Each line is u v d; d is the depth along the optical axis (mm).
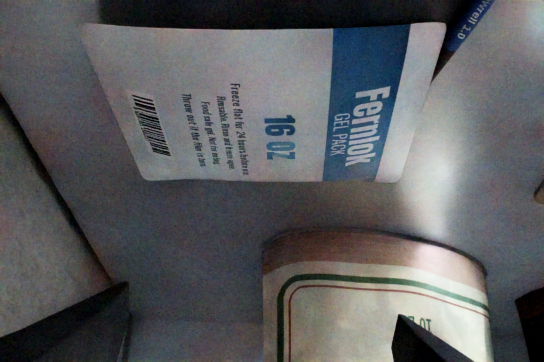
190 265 485
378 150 290
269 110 254
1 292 321
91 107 299
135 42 233
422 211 388
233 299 557
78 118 308
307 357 373
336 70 236
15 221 336
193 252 460
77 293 456
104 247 457
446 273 424
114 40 234
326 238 408
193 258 471
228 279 511
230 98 249
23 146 344
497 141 315
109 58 242
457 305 419
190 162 298
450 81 273
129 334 629
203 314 602
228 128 266
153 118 270
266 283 422
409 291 398
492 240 424
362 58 232
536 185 354
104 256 473
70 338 98
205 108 256
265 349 401
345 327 381
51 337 95
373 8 236
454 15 238
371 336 382
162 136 281
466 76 270
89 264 485
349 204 383
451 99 285
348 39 228
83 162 346
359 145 282
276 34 229
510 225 402
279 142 274
